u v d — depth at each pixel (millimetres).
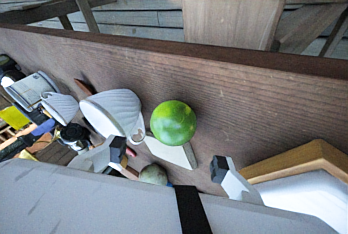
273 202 177
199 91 165
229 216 80
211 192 325
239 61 128
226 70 133
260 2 118
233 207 84
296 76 107
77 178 83
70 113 435
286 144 146
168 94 198
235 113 157
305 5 241
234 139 182
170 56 157
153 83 200
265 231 76
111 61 222
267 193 130
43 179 80
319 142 116
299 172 113
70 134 575
